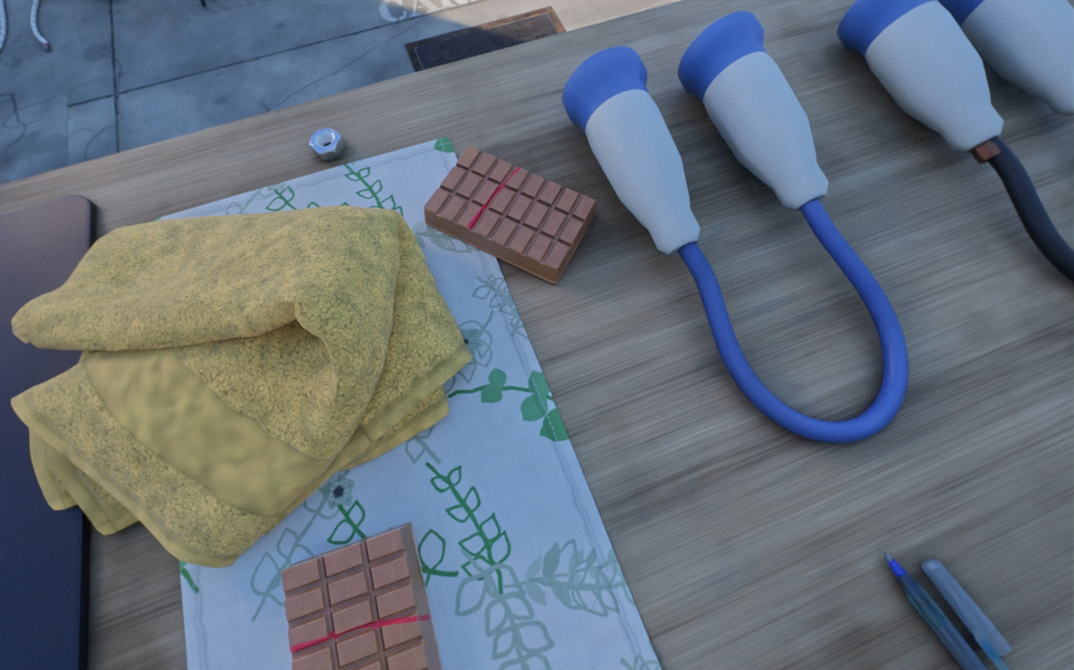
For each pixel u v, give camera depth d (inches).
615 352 10.15
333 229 8.75
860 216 11.44
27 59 60.61
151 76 59.41
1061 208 11.51
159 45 61.51
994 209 11.51
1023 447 9.37
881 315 9.86
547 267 10.29
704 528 8.83
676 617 8.29
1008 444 9.39
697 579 8.51
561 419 9.61
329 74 59.45
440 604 8.32
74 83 58.99
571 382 9.90
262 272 8.22
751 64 10.69
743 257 11.02
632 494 9.06
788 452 9.35
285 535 8.77
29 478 9.01
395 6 64.24
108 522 8.67
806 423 9.12
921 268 10.90
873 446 9.39
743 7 14.30
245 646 8.12
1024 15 11.83
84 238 11.03
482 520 8.87
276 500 8.02
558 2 64.45
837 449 9.37
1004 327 10.34
